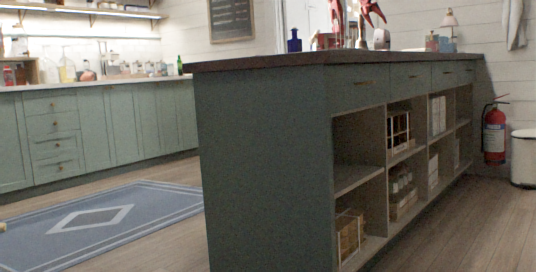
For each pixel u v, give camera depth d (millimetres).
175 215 2791
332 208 1369
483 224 2305
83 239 2445
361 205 1955
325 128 1322
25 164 3376
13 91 3280
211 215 1674
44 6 3836
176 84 4619
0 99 3206
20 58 3624
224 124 1560
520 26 2968
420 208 2278
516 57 3050
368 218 1945
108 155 3993
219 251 1680
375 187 1901
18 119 3319
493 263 1848
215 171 1624
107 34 4607
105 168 3963
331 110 1394
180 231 2498
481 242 2075
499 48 3105
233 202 1595
